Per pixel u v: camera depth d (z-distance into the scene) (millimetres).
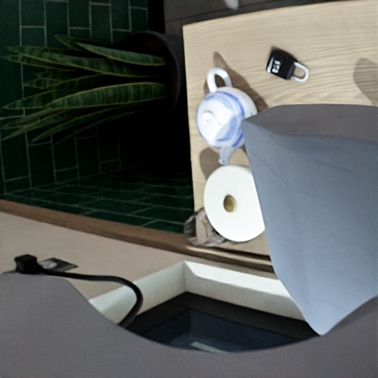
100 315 68
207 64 669
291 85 586
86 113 1319
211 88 603
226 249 707
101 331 64
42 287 83
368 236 98
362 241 101
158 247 792
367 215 95
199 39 669
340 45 529
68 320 70
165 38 1354
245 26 613
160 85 1392
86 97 1147
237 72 637
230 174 499
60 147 1574
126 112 1449
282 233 132
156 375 54
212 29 650
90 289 629
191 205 1086
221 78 657
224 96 587
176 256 753
